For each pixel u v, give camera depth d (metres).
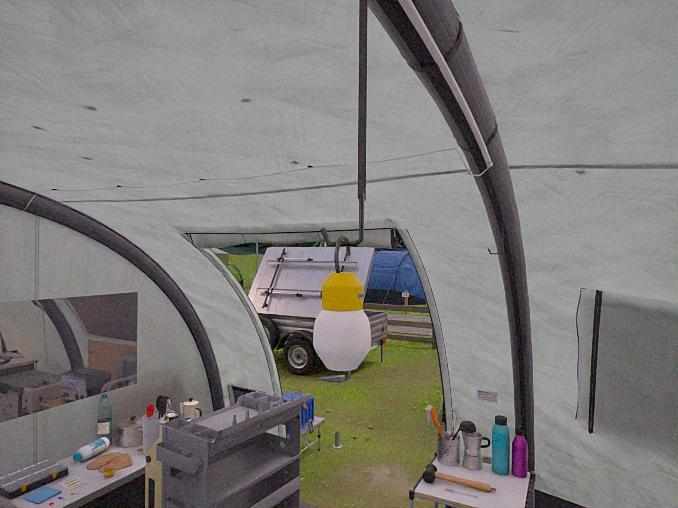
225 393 3.612
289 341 6.934
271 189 1.767
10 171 1.988
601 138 1.135
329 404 5.542
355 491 3.499
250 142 1.383
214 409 3.561
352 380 6.621
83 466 2.361
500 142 1.142
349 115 1.174
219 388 3.556
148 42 0.850
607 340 1.940
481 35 0.805
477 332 2.386
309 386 6.268
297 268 7.501
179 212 2.212
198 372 3.416
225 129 1.303
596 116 1.046
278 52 0.887
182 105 1.143
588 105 1.006
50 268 2.430
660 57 0.803
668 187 1.259
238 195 1.861
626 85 0.908
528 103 1.037
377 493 3.472
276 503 2.316
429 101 1.077
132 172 1.773
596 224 1.533
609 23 0.731
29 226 2.335
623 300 1.748
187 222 2.327
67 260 2.512
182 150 1.485
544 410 2.433
